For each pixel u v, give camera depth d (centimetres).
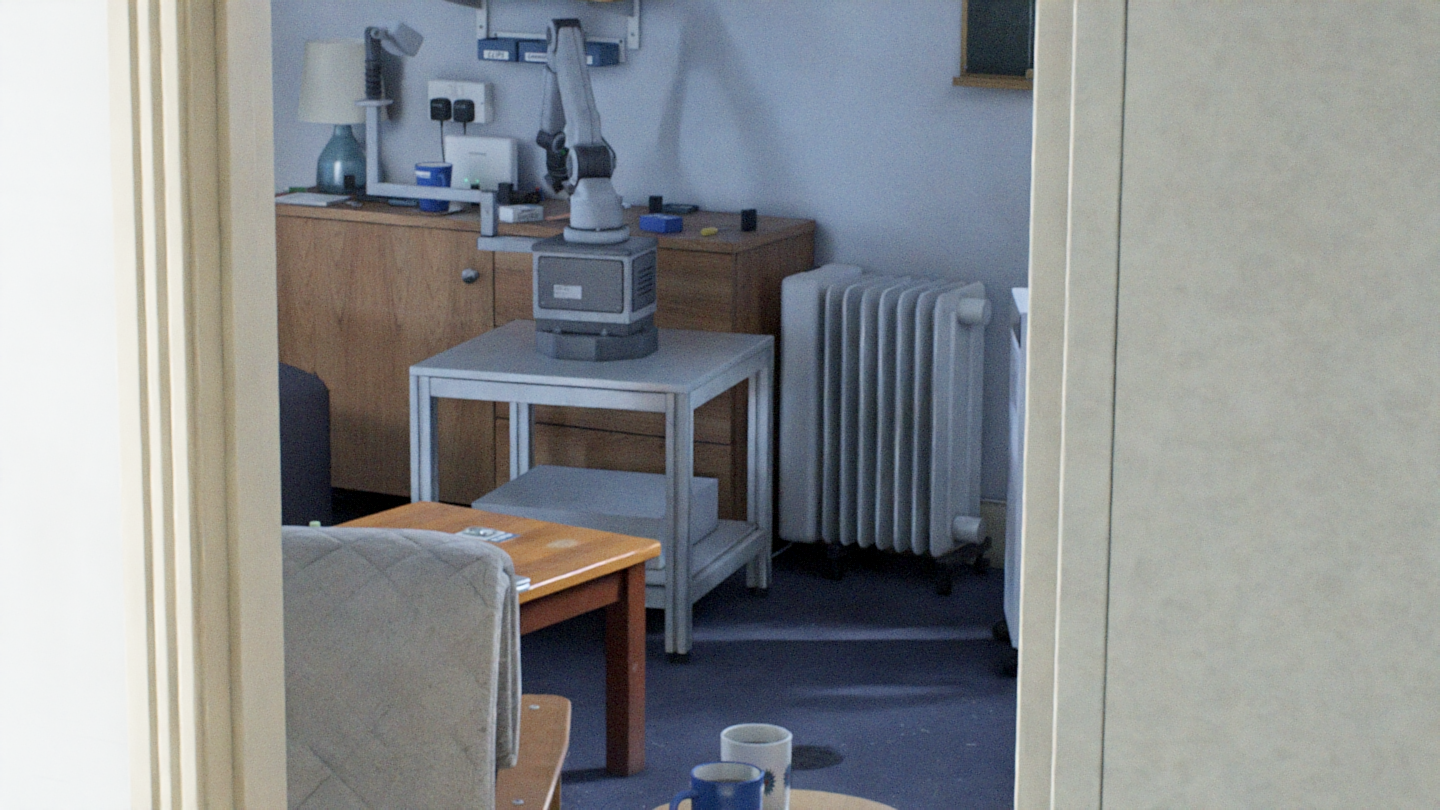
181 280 236.6
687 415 586.0
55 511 247.1
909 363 643.2
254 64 240.6
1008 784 527.1
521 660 597.1
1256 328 99.7
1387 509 98.8
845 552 656.7
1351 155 97.4
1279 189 98.6
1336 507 99.5
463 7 705.7
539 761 361.0
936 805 516.3
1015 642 587.0
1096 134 101.1
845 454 649.1
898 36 658.6
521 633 502.0
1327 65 97.2
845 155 668.9
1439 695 99.0
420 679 304.4
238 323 240.0
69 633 248.6
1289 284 99.0
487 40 693.9
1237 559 101.3
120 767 248.6
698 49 680.5
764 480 637.4
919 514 645.1
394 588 308.1
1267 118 98.4
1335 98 97.3
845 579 657.4
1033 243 104.6
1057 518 105.9
